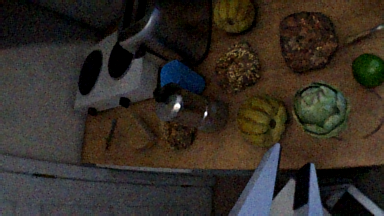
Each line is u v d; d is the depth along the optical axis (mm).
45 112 970
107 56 919
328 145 425
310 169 164
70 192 997
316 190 153
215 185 1653
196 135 642
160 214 1337
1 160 804
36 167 899
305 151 452
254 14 563
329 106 337
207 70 668
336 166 407
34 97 943
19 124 886
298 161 456
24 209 846
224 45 648
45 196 917
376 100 383
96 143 982
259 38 580
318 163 430
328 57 435
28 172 883
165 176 1365
